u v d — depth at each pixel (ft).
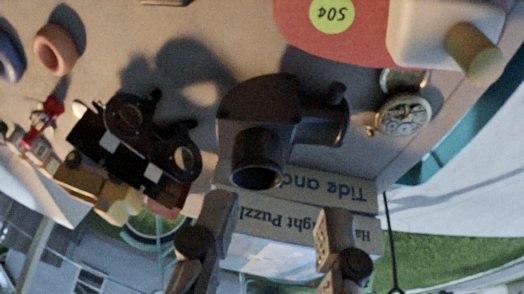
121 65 0.604
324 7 0.327
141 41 0.537
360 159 0.793
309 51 0.394
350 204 0.799
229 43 0.526
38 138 1.063
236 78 0.604
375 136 0.696
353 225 0.269
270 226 0.698
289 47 0.516
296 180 0.827
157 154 0.620
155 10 0.468
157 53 0.564
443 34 0.249
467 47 0.208
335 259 0.241
